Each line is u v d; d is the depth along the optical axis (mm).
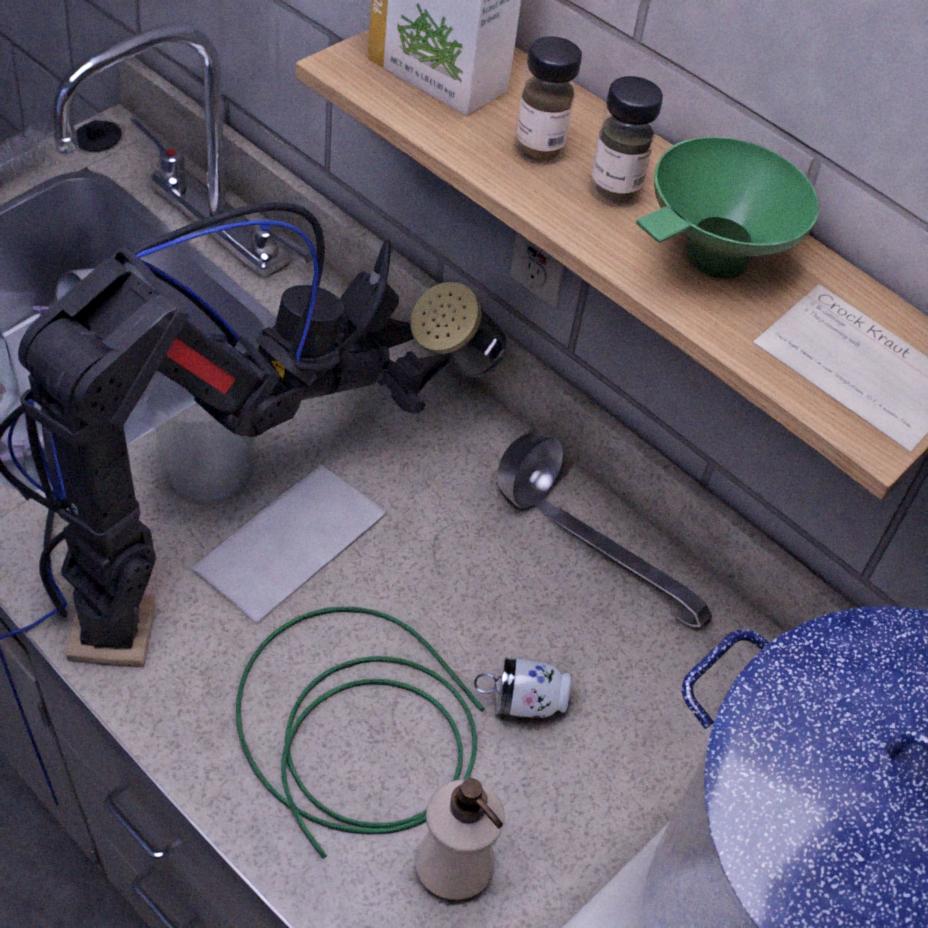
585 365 1482
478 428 1575
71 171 1801
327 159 1632
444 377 1621
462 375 1626
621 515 1515
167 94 1787
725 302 1076
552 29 1240
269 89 1641
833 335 1065
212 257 1715
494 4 1123
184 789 1255
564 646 1400
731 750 938
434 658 1376
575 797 1291
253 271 1705
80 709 1333
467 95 1182
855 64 1018
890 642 1003
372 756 1299
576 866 1246
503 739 1325
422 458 1539
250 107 1695
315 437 1543
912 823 893
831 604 1355
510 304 1522
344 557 1443
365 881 1216
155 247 1109
